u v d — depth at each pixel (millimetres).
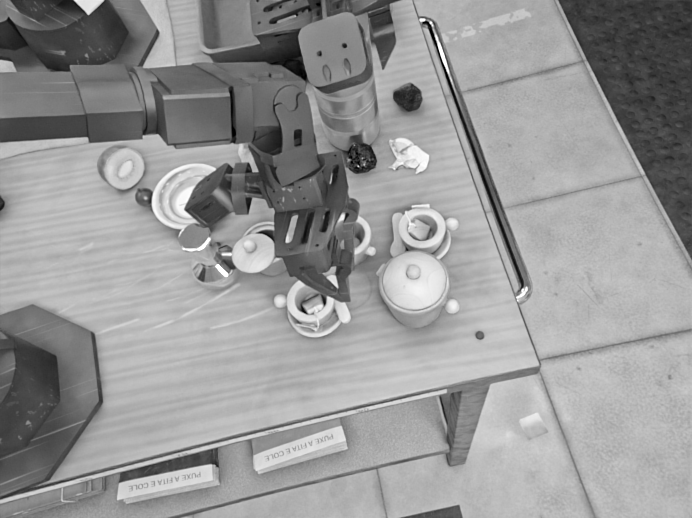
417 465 1455
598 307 1576
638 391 1474
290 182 485
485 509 1398
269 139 494
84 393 670
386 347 662
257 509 1456
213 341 690
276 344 679
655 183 1713
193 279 730
